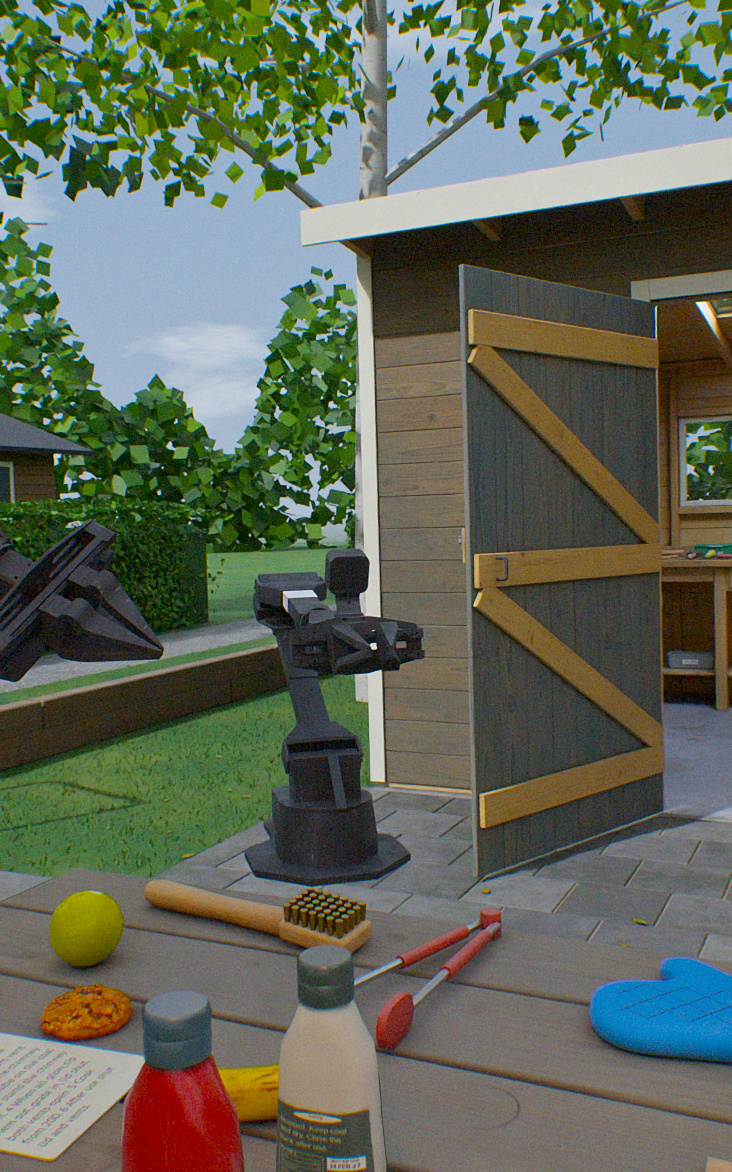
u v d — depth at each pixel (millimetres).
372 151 6987
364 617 1242
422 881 3570
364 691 7143
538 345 3679
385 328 4711
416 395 4665
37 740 5630
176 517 9323
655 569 4171
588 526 3917
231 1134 560
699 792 4585
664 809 4338
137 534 9067
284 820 1389
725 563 6350
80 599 811
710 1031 880
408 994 938
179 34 5800
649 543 4145
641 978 1037
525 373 3669
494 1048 908
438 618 4671
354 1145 663
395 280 4680
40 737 5650
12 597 804
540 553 3700
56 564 854
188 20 7822
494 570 3541
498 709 3597
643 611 4159
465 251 4537
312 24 8181
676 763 5126
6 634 785
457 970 1030
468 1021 958
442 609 4661
